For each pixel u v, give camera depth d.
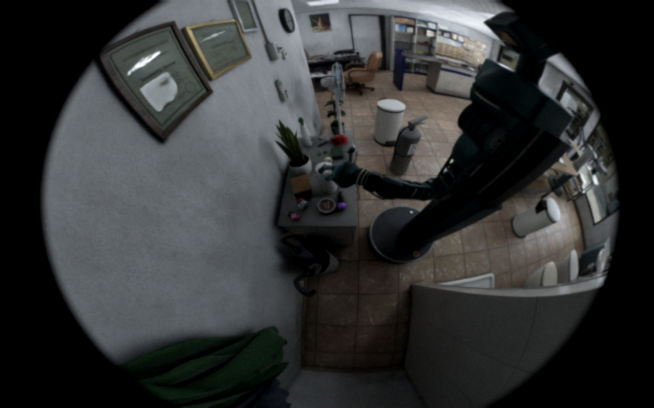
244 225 0.592
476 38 1.555
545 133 0.150
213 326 0.319
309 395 0.456
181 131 0.293
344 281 1.320
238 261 0.529
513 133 0.264
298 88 1.179
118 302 0.092
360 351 0.966
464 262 1.225
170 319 0.197
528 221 1.007
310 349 1.015
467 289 0.565
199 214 0.379
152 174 0.233
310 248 1.034
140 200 0.206
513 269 1.036
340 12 1.897
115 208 0.145
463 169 0.376
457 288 0.650
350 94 2.827
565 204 1.097
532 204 1.308
